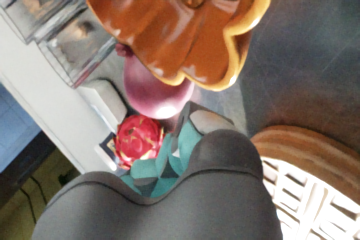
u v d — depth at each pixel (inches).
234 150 2.98
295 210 9.68
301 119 8.63
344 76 6.50
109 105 21.45
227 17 7.35
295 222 10.20
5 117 70.19
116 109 21.90
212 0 7.68
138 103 9.73
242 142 3.09
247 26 4.66
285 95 8.47
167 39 8.94
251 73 8.97
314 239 10.11
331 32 6.03
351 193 6.88
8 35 24.84
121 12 9.31
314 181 7.61
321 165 7.37
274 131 9.39
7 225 161.80
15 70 25.49
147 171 5.54
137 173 5.55
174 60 8.65
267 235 2.35
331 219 8.25
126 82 9.75
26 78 26.19
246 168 2.84
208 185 2.57
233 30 4.97
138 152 17.58
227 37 5.21
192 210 2.41
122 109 22.29
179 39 8.84
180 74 7.54
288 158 7.95
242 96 10.18
